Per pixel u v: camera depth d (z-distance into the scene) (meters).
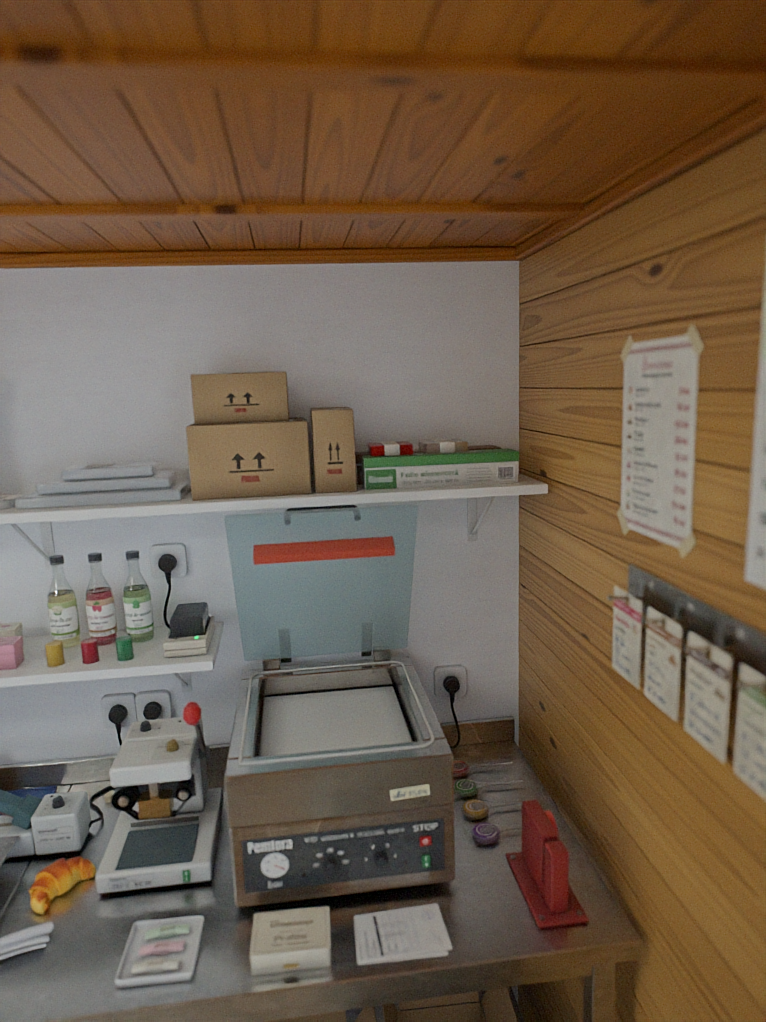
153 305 1.540
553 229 1.371
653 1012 1.174
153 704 1.670
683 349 0.967
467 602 1.760
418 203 1.191
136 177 0.990
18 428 1.550
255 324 1.574
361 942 1.174
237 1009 1.086
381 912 1.239
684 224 0.949
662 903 1.121
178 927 1.204
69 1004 1.077
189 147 0.876
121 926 1.231
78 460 1.578
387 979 1.111
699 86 0.708
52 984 1.115
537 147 0.922
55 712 1.676
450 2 0.561
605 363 1.210
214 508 1.389
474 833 1.430
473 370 1.656
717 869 0.961
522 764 1.701
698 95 0.731
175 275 1.534
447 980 1.126
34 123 0.781
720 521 0.908
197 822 1.444
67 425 1.562
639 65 0.673
